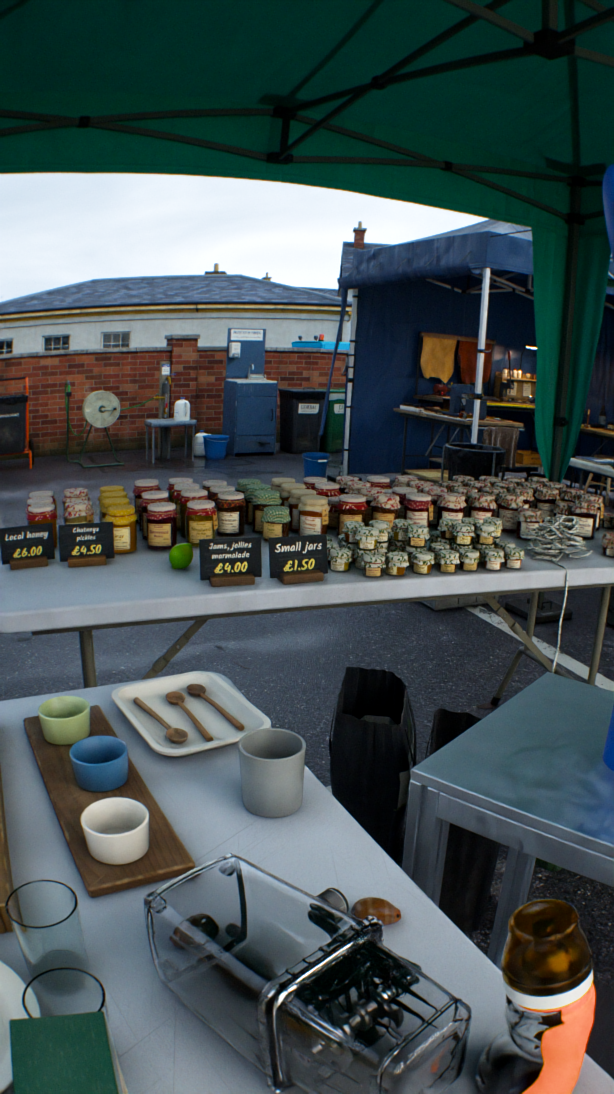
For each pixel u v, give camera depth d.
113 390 8.591
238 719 1.001
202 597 1.488
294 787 0.798
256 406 8.451
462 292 7.167
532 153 2.856
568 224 3.173
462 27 1.416
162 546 1.772
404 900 0.689
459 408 5.996
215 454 8.234
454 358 7.448
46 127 1.945
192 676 1.092
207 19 1.692
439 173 2.767
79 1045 0.360
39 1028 0.366
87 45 1.701
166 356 8.771
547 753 0.942
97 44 1.709
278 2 1.656
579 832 0.781
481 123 2.562
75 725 0.871
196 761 0.899
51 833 0.731
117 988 0.546
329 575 1.659
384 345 7.007
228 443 8.644
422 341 7.191
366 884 0.709
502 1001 0.569
